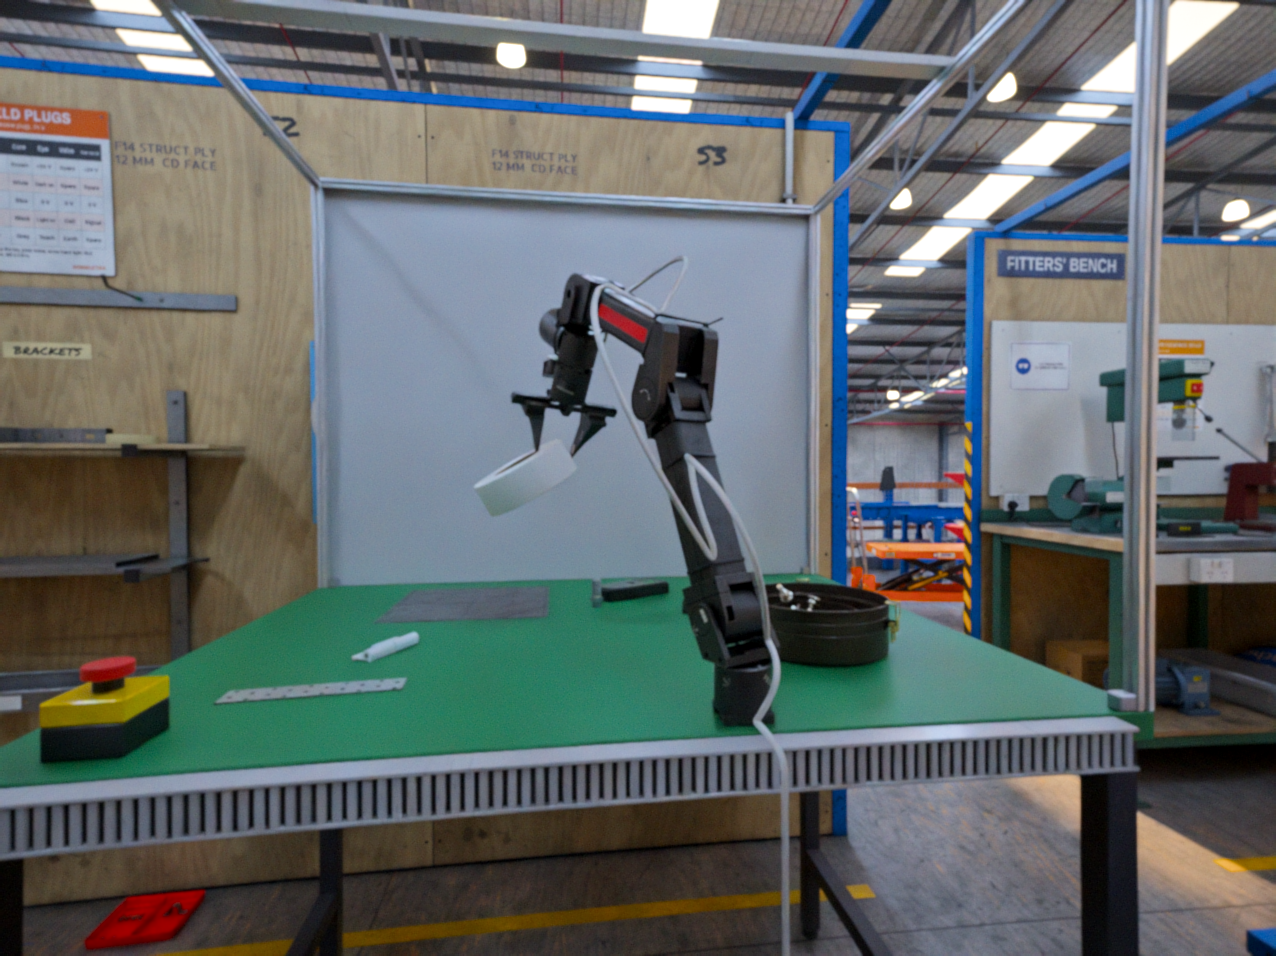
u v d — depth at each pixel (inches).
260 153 68.06
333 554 56.47
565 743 24.09
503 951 59.80
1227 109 75.20
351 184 55.48
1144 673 27.47
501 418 58.16
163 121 66.86
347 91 68.98
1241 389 117.52
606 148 72.59
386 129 69.58
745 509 61.43
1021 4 34.00
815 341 61.38
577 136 72.16
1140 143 27.26
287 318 68.70
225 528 68.36
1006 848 75.78
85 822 20.97
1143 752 101.40
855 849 75.28
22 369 65.71
